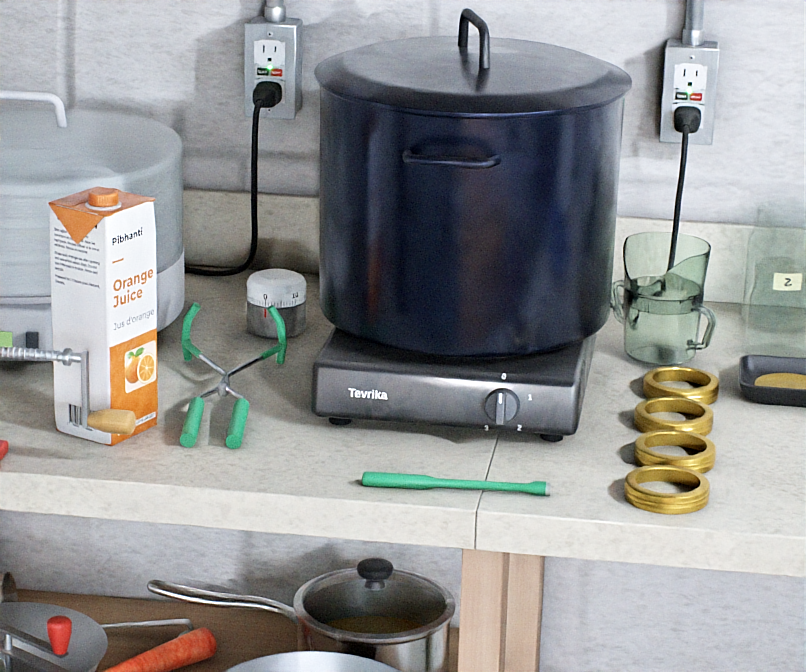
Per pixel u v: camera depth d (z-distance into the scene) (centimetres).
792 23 241.3
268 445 209.3
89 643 243.0
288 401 219.8
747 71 243.6
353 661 240.7
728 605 264.4
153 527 272.0
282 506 199.1
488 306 208.1
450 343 209.3
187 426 209.0
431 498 198.8
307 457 206.8
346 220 211.2
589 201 209.7
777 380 226.4
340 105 208.5
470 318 208.4
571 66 213.5
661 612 266.0
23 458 205.0
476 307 208.0
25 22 253.5
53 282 206.3
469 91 203.9
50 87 255.6
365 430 213.3
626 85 212.0
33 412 215.5
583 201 209.0
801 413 220.2
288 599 272.5
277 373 227.0
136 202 204.6
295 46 244.9
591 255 212.2
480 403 210.0
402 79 207.2
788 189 247.2
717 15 242.1
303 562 270.6
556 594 267.2
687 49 238.8
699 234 249.0
